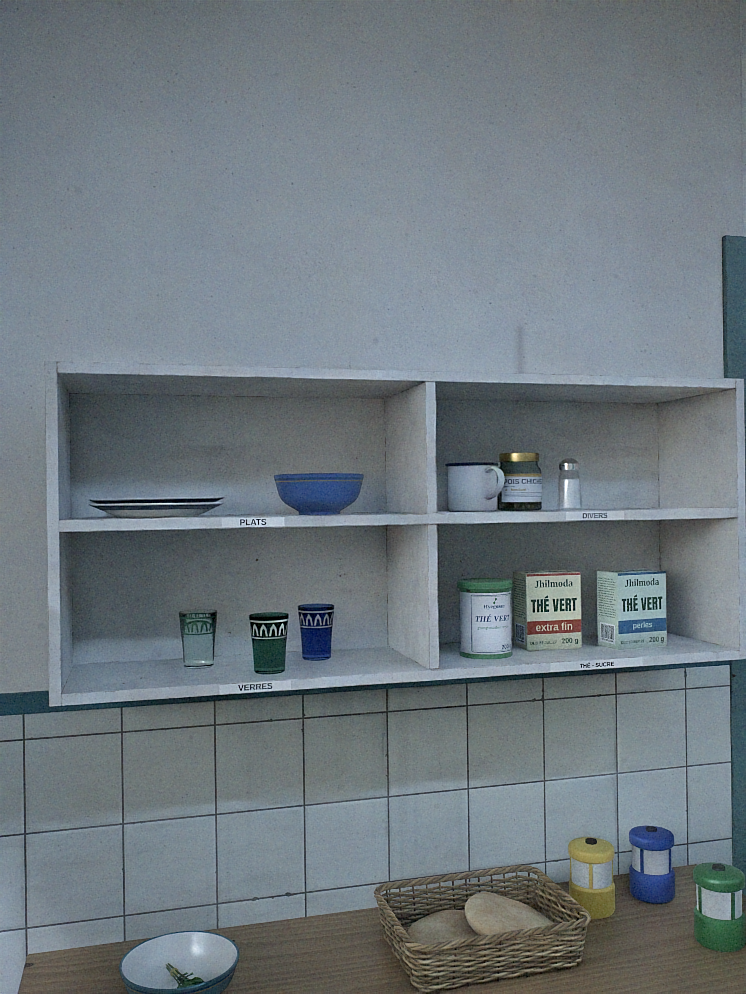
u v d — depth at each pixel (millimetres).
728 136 1791
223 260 1532
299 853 1555
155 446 1489
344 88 1588
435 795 1619
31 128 1453
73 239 1469
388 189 1608
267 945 1455
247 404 1528
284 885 1548
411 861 1607
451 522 1375
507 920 1412
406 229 1616
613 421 1708
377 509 1587
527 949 1334
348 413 1574
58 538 1228
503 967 1329
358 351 1593
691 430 1629
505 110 1667
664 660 1470
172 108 1511
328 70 1580
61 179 1465
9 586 1442
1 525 1439
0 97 1441
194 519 1275
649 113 1745
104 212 1482
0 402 1439
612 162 1724
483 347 1654
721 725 1773
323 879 1565
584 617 1691
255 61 1547
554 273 1692
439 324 1632
